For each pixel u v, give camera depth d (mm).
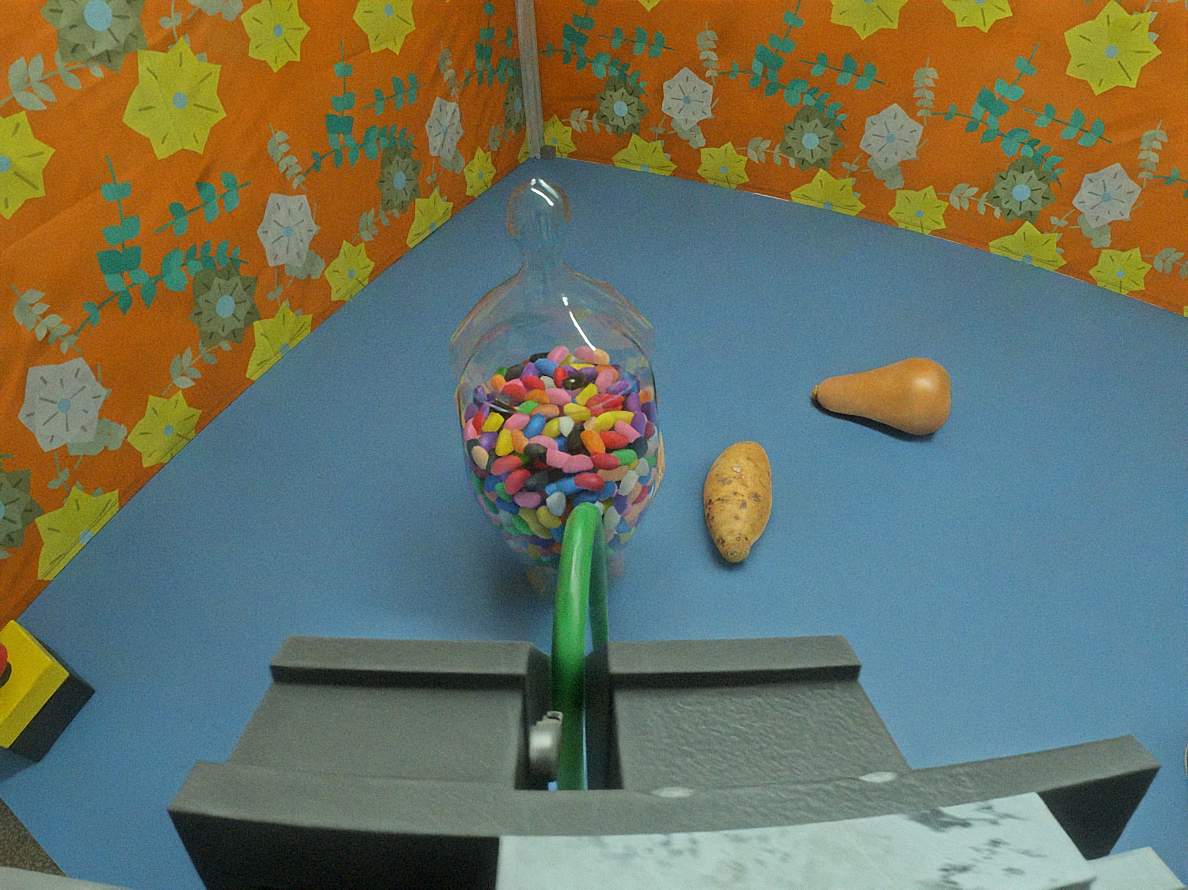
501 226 817
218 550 490
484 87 804
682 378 609
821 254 754
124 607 453
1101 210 654
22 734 351
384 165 694
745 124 800
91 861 327
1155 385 591
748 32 712
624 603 453
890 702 395
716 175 872
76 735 382
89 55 366
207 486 536
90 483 486
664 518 501
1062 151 635
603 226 808
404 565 478
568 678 136
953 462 529
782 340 644
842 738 52
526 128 930
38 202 374
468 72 763
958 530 482
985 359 620
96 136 396
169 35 414
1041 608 432
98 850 332
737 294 699
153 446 538
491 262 758
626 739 53
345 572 475
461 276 740
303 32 527
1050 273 732
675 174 900
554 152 954
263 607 455
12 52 321
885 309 678
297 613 452
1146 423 554
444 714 55
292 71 535
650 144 883
